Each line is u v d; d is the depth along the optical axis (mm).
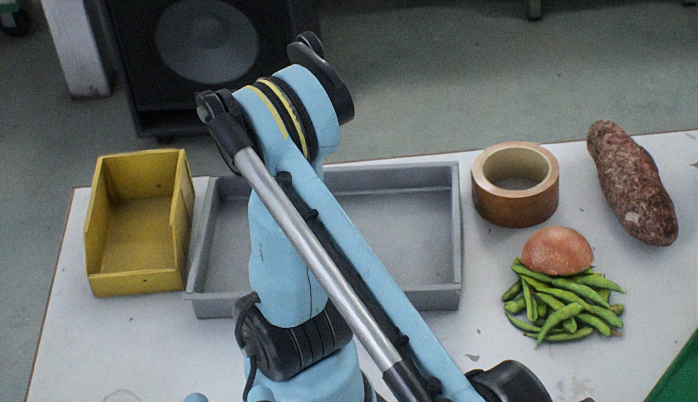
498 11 3082
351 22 3117
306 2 2700
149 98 2721
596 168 1452
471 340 1271
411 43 3017
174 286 1367
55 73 3092
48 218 2667
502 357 1249
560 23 3013
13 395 2290
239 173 832
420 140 2728
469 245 1377
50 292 1394
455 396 730
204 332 1321
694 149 1458
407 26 3076
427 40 3020
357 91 2892
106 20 2562
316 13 2861
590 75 2840
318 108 812
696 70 2811
